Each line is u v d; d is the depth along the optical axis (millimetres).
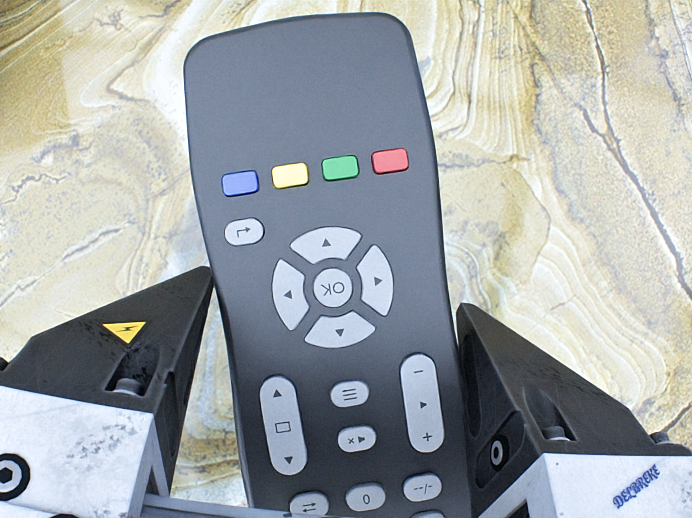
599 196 299
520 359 131
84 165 286
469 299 296
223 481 291
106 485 77
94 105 286
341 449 138
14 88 283
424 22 294
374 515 139
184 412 123
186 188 289
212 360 290
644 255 301
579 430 106
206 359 290
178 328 116
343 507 138
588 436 105
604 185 299
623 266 300
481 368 133
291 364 137
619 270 300
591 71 298
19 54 283
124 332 110
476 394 136
